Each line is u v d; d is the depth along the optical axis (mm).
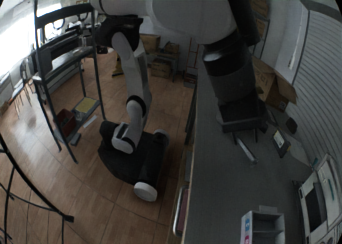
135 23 505
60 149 1054
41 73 477
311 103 882
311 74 833
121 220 814
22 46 1297
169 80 2546
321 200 83
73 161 1036
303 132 1043
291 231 133
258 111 190
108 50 3718
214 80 187
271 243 131
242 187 233
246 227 156
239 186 235
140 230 794
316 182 130
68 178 898
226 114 227
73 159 999
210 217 189
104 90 2001
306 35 768
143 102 721
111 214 825
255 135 233
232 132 259
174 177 1161
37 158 863
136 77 651
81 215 730
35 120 1212
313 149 770
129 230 776
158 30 2375
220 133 344
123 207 890
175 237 645
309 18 543
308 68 896
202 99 457
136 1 148
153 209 929
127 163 992
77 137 1202
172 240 630
